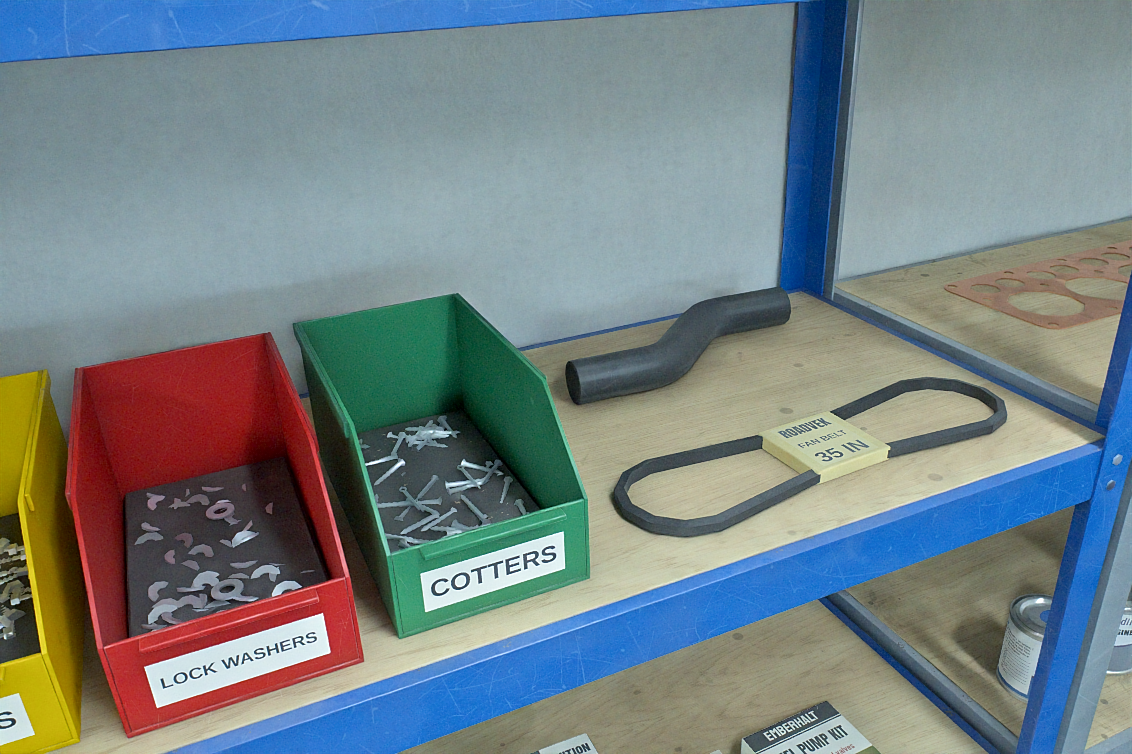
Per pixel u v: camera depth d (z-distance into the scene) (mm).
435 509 707
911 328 1043
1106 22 1237
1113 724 1056
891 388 877
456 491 727
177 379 733
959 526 743
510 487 732
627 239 1053
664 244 1077
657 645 646
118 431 729
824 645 1190
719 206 1089
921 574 1313
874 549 708
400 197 923
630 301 1088
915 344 999
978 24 1147
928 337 1022
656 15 964
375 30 412
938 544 740
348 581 556
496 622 614
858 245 1204
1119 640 1102
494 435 790
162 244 847
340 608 561
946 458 781
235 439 772
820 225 1118
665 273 1093
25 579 646
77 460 570
